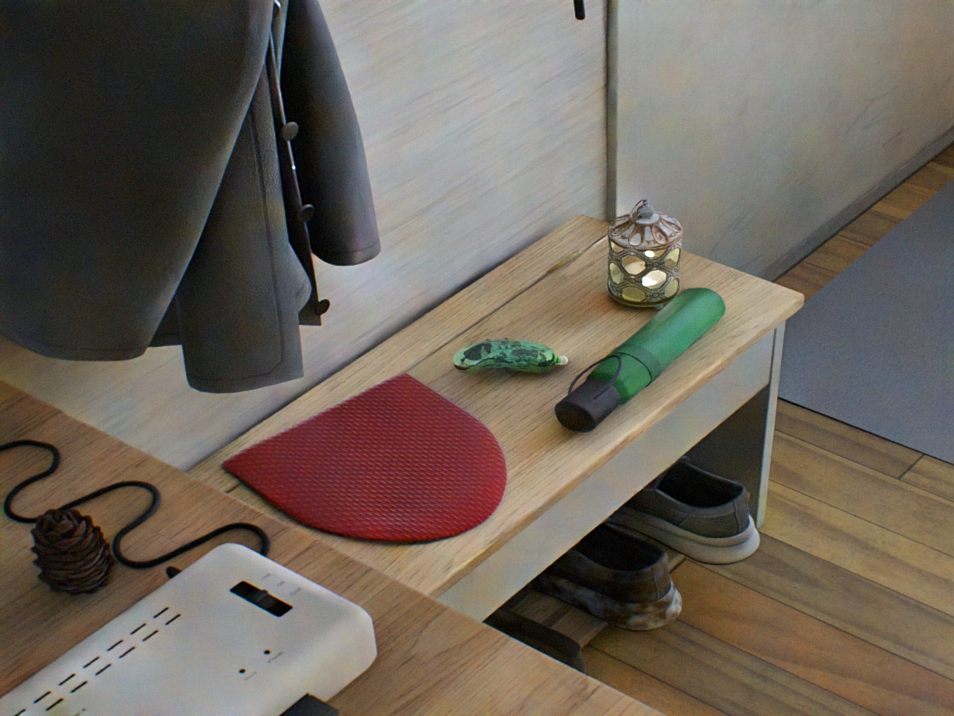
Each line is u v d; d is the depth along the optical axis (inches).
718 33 84.30
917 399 94.23
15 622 46.75
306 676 42.60
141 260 52.07
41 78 47.99
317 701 42.95
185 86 48.28
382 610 46.95
